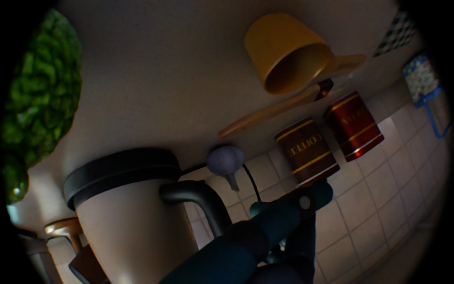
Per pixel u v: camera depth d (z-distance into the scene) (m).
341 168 0.507
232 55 0.147
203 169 0.425
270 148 0.530
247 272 0.069
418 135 0.490
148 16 0.085
